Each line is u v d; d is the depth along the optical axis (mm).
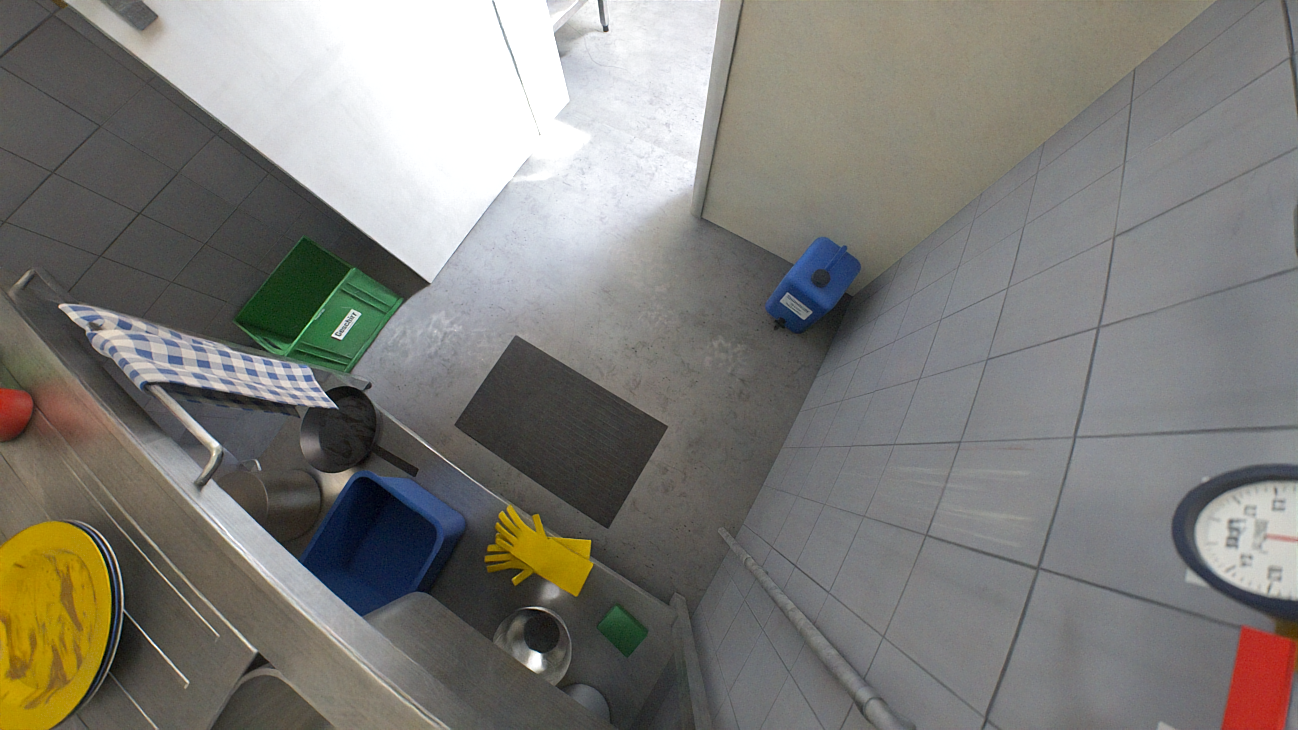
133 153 720
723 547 1136
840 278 1060
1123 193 390
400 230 1130
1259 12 301
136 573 329
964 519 398
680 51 1680
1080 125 522
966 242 717
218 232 941
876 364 855
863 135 799
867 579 497
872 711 305
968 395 500
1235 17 326
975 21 520
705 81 1625
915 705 326
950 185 780
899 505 521
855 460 717
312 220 1161
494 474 1201
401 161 1013
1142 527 236
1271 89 267
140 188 758
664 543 1142
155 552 334
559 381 1270
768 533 923
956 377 546
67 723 291
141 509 346
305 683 305
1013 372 438
